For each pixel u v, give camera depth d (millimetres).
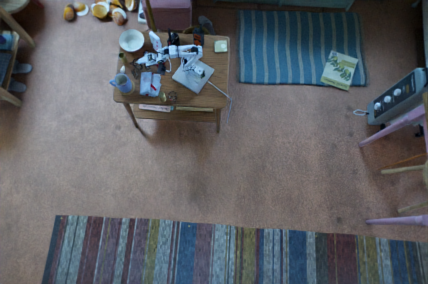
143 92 1770
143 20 2472
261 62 2426
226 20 2524
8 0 2271
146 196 2159
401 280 2044
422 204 1925
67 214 2124
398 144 2277
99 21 2506
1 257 2053
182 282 2020
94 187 2171
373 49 2471
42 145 2243
